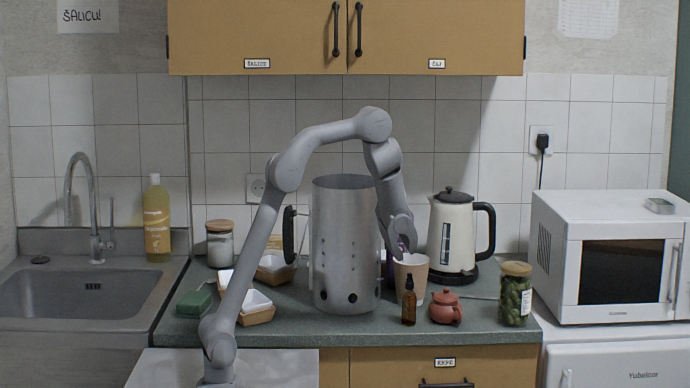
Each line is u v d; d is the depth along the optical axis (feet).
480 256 6.979
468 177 7.557
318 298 6.265
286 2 6.233
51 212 7.535
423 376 5.959
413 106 7.398
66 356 5.947
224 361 4.823
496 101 7.405
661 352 5.916
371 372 5.941
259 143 7.440
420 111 7.410
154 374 5.251
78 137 7.383
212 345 4.816
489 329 5.868
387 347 5.900
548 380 5.945
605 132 7.492
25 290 7.243
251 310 5.877
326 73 6.362
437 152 7.498
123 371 5.982
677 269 6.021
